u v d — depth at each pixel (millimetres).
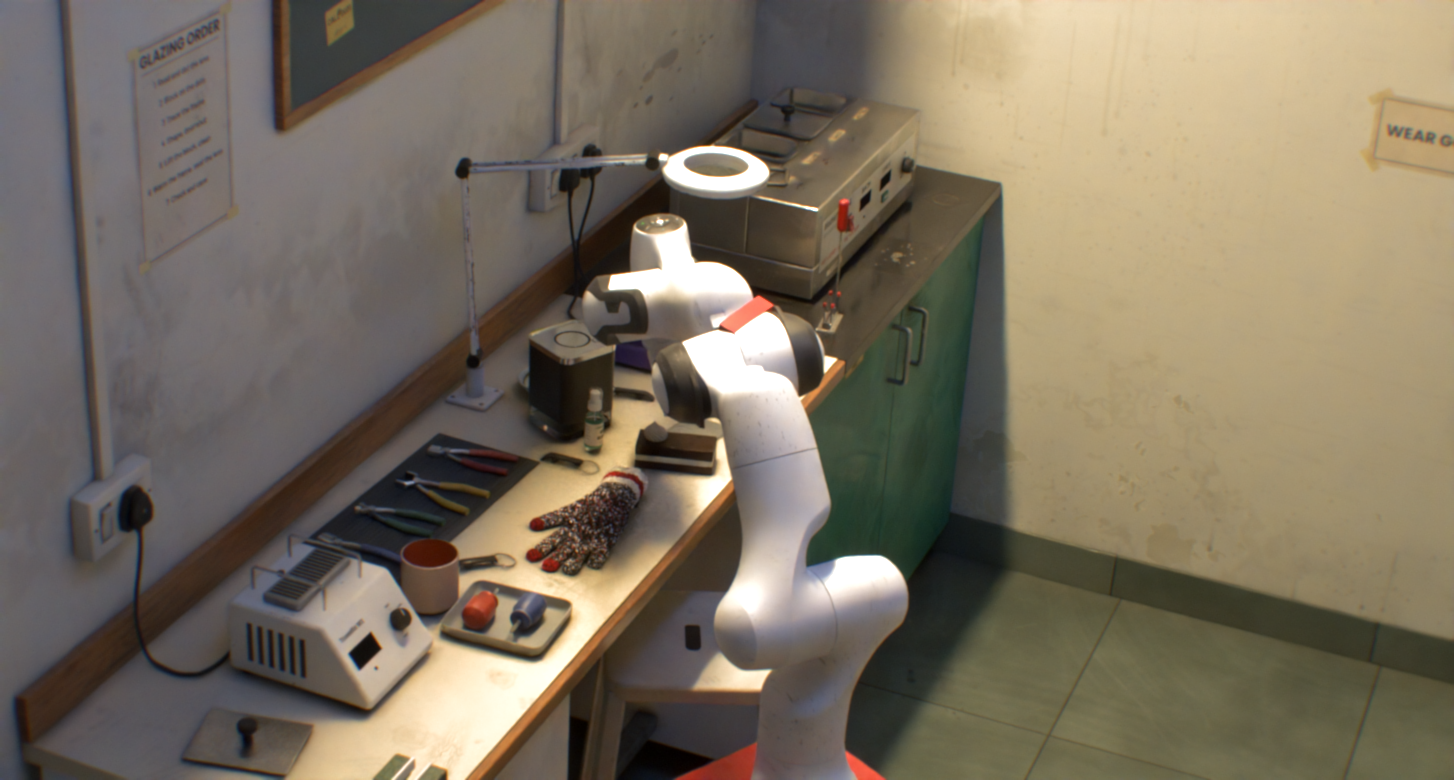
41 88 2695
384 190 3530
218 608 3251
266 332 3305
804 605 2851
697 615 3723
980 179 4766
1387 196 4455
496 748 3007
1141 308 4757
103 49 2789
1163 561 4980
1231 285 4658
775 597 2842
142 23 2851
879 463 4468
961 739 4568
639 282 3335
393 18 3405
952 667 4786
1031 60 4627
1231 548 4903
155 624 3167
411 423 3745
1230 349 4717
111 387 2975
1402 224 4466
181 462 3174
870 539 4538
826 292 4255
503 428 3747
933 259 4409
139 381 3032
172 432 3135
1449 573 4729
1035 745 4563
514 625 3211
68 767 2940
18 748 2961
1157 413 4841
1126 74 4561
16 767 2966
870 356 4238
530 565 3395
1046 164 4707
